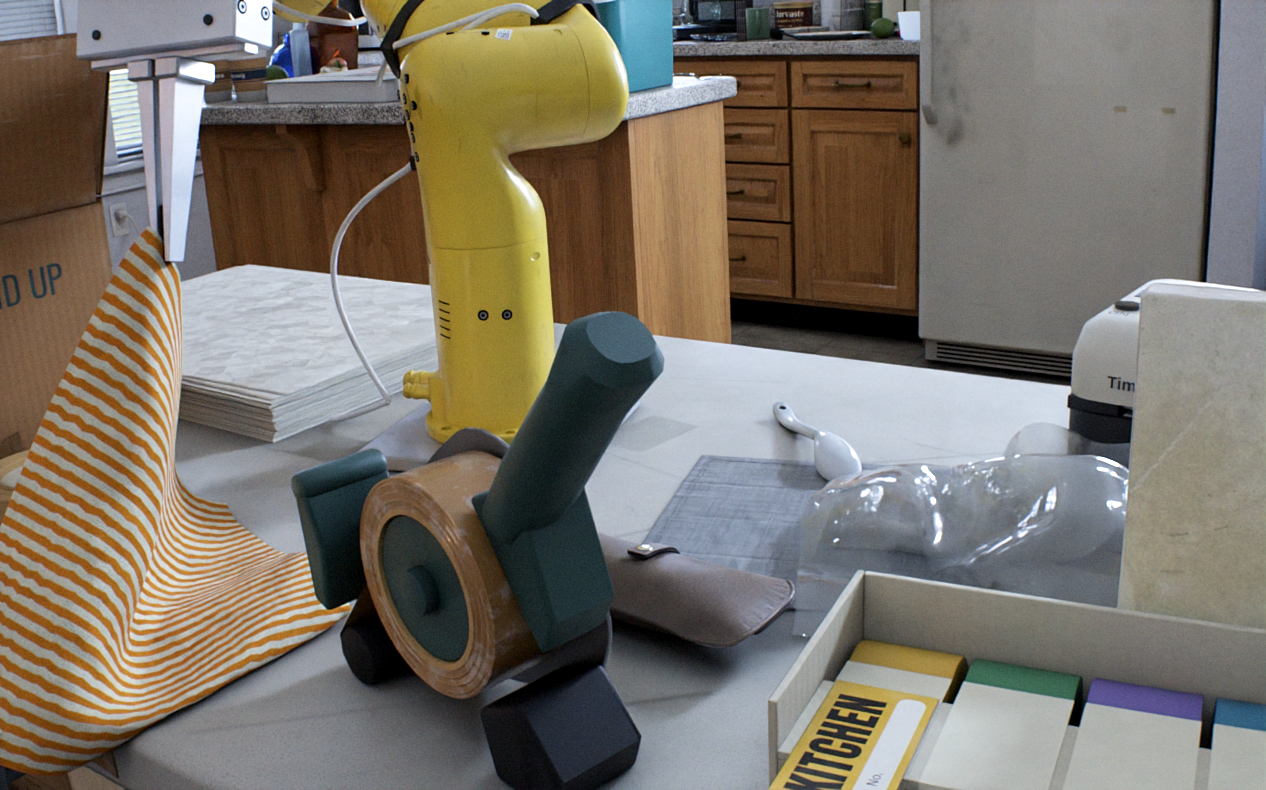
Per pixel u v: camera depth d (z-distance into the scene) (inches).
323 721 24.69
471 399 38.03
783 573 29.76
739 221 152.74
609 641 22.56
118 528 25.78
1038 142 123.29
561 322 91.02
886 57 137.33
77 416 26.41
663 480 35.97
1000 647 21.69
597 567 21.71
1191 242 117.61
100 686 24.55
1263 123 106.72
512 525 20.80
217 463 39.20
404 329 48.52
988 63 123.81
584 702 22.11
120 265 27.00
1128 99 117.16
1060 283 126.12
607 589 21.78
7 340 36.08
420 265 97.19
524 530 20.86
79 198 37.46
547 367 38.63
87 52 27.40
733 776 22.29
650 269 87.66
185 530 32.44
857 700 19.99
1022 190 125.61
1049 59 120.30
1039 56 120.76
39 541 25.44
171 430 27.91
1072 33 118.32
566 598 21.20
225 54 26.64
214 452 40.20
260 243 107.01
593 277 88.46
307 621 27.81
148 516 26.50
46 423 26.52
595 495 35.19
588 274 88.53
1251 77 106.14
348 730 24.35
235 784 22.79
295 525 34.22
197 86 27.44
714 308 96.30
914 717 19.40
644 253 86.73
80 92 36.36
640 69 85.23
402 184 95.86
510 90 35.47
